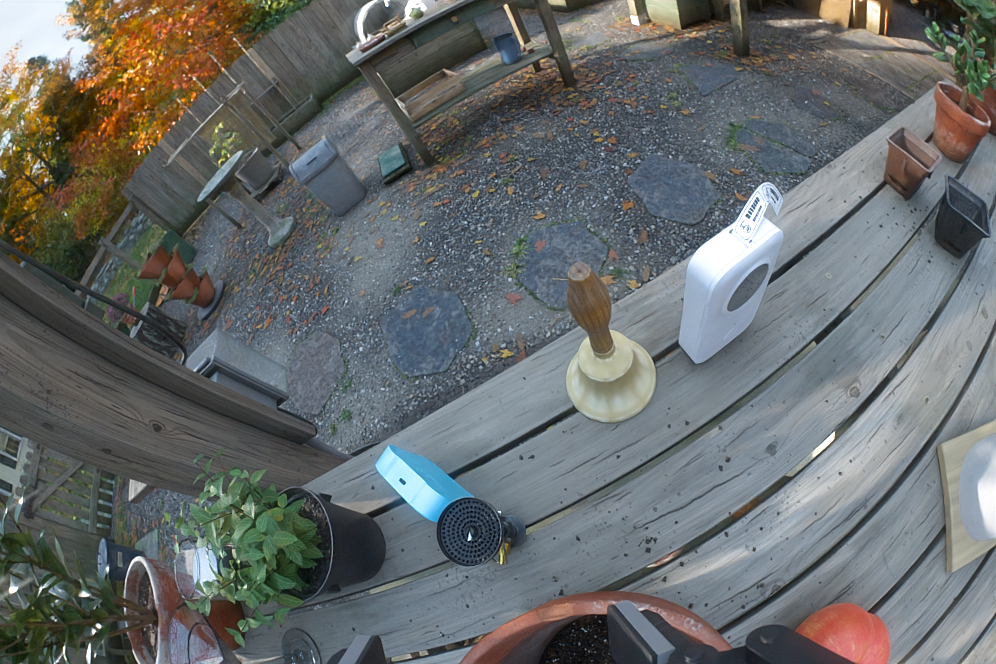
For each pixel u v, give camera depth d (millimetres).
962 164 166
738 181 1209
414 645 271
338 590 259
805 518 192
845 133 1033
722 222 1174
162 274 2264
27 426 174
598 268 1315
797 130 1170
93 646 1005
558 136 1794
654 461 696
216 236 3826
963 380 138
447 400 1340
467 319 1464
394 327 1617
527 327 1336
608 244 1340
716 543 219
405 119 1884
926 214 201
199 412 367
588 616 201
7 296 157
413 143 2021
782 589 184
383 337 1622
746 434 244
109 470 267
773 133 1218
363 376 1577
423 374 1435
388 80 2967
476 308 1473
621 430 293
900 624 99
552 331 1286
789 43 1441
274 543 186
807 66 1296
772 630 50
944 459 127
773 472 220
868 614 104
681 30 1926
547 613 138
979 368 126
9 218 12433
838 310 238
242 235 3248
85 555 1746
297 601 220
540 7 1544
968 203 132
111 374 267
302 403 1665
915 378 174
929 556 109
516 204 1662
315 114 4389
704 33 1817
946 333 162
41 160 13279
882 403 188
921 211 205
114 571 1467
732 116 1370
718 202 1212
